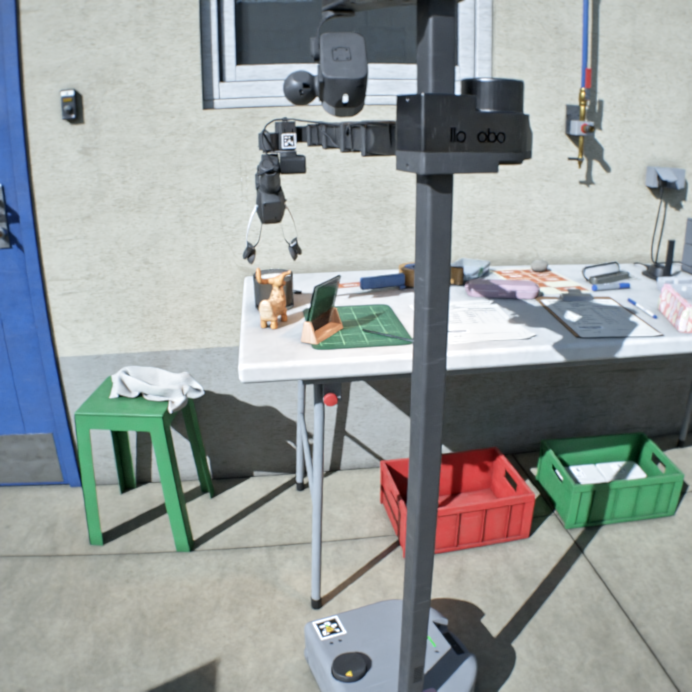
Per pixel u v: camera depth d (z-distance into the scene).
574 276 1.898
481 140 0.731
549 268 1.994
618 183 2.006
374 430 2.213
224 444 2.152
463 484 2.070
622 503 1.861
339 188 1.894
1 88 1.630
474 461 2.045
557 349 1.331
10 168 1.720
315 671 1.306
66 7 1.578
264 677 1.368
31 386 1.977
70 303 1.899
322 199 1.899
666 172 1.942
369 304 1.608
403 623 1.031
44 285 1.865
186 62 1.694
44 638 1.439
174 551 1.813
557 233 2.042
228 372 2.059
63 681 1.313
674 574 1.638
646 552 1.744
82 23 1.604
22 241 1.805
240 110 1.768
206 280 1.939
